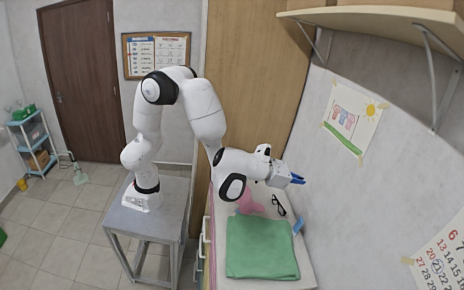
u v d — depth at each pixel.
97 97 2.096
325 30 0.639
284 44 0.771
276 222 0.813
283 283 0.624
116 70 1.884
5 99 1.805
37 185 2.240
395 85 0.335
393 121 0.357
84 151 2.584
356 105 0.516
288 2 0.595
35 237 1.627
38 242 1.588
